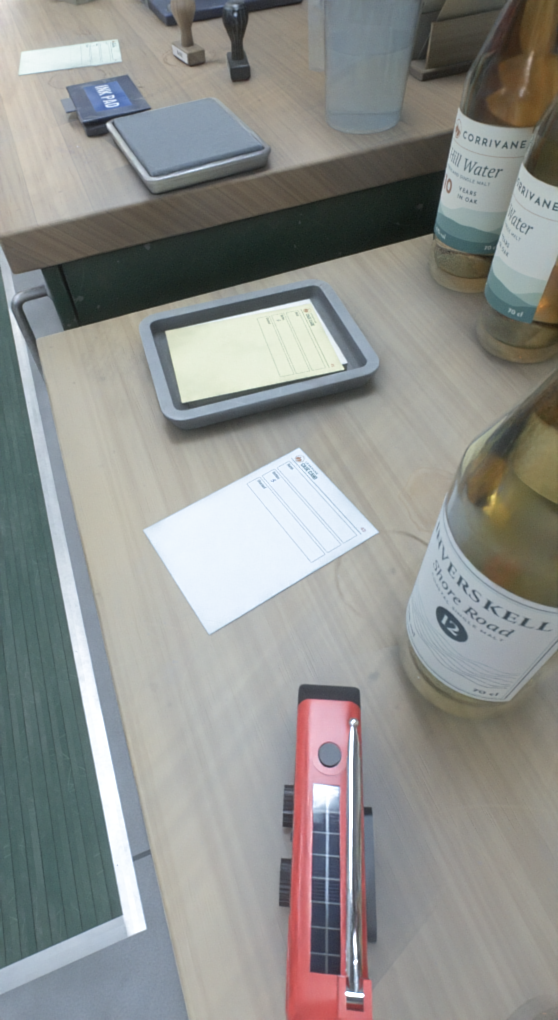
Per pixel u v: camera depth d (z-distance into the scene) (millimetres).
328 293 526
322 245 641
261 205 571
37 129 640
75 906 928
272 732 321
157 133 569
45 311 1909
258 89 674
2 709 1125
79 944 898
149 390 494
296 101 646
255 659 347
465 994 252
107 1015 849
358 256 599
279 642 353
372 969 259
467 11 627
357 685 334
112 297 599
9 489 1457
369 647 348
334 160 563
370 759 310
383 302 550
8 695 1140
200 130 568
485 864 280
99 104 629
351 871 217
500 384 475
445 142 590
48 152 602
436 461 430
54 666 1170
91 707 1117
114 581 384
